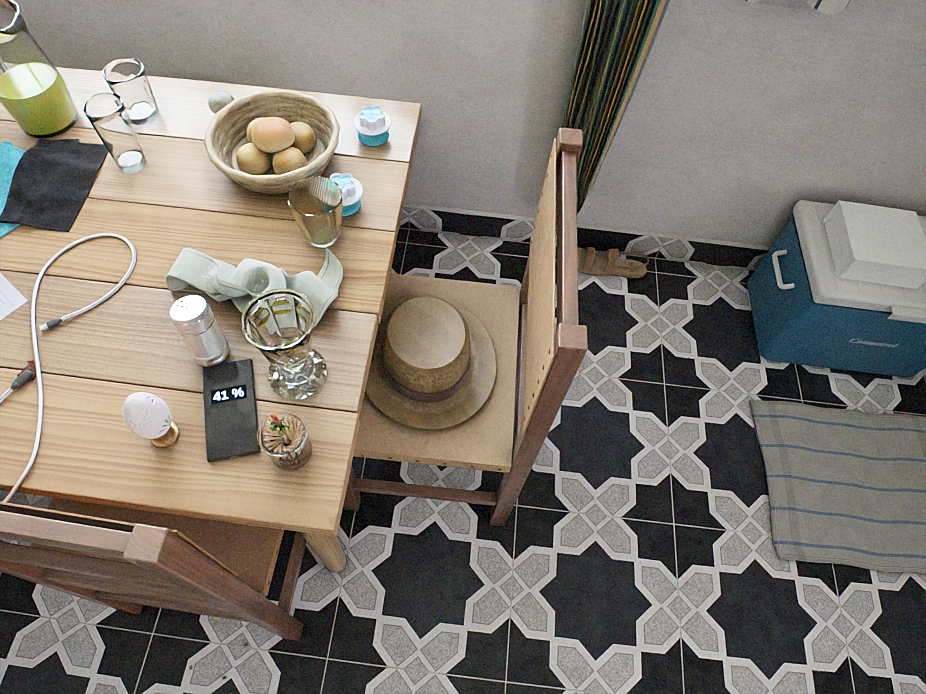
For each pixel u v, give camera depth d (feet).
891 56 4.458
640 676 4.599
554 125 5.369
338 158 3.740
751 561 5.069
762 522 5.241
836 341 5.621
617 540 5.114
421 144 5.721
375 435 3.932
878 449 5.610
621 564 5.016
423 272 6.430
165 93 3.978
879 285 5.115
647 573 4.987
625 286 6.457
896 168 5.310
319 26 4.805
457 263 6.510
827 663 4.690
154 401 2.544
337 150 3.773
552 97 5.128
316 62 5.089
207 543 3.555
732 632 4.782
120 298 3.161
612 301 6.351
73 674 4.428
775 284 5.883
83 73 4.052
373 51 4.945
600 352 6.033
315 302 3.064
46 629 4.569
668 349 6.086
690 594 4.917
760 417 5.713
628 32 4.335
